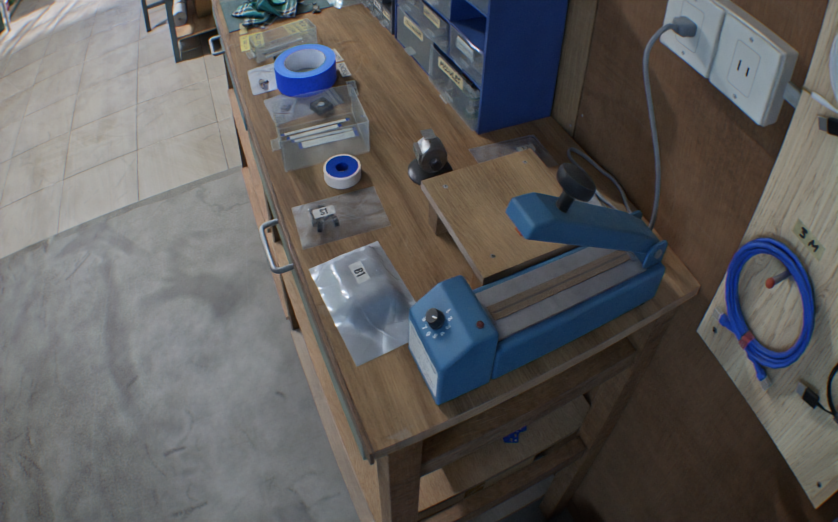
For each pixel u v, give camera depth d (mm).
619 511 1039
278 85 968
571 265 632
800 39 442
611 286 613
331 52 989
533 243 653
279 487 1305
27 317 1583
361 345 629
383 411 576
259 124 907
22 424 1315
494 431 713
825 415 486
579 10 790
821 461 495
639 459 938
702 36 536
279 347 1585
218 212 1947
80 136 2293
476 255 638
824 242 459
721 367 693
